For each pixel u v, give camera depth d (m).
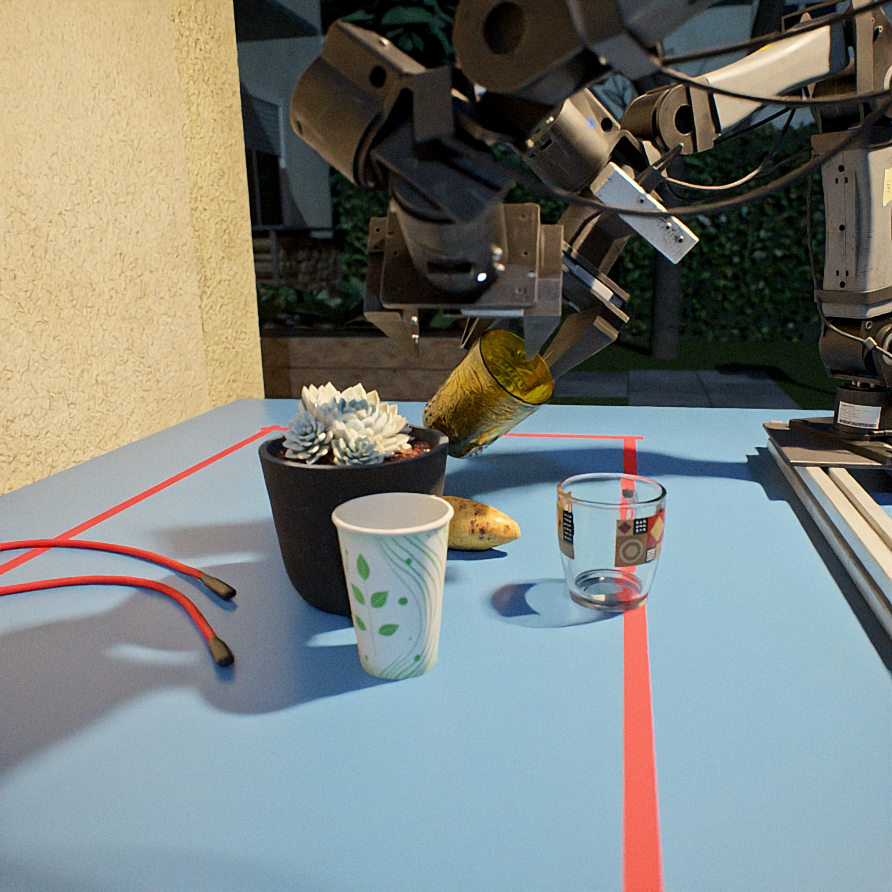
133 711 0.505
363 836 0.394
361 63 0.439
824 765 0.438
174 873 0.373
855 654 0.553
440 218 0.433
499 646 0.575
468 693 0.516
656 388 5.451
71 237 1.152
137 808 0.417
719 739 0.463
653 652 0.562
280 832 0.398
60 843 0.394
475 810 0.410
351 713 0.497
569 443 1.144
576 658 0.556
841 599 0.636
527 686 0.523
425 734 0.474
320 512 0.579
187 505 0.908
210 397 1.553
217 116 1.546
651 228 0.624
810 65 0.743
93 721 0.495
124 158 1.267
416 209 0.431
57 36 1.111
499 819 0.403
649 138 0.711
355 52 0.440
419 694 0.516
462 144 0.412
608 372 6.155
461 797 0.420
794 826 0.394
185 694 0.523
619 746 0.459
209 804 0.419
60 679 0.545
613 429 1.222
